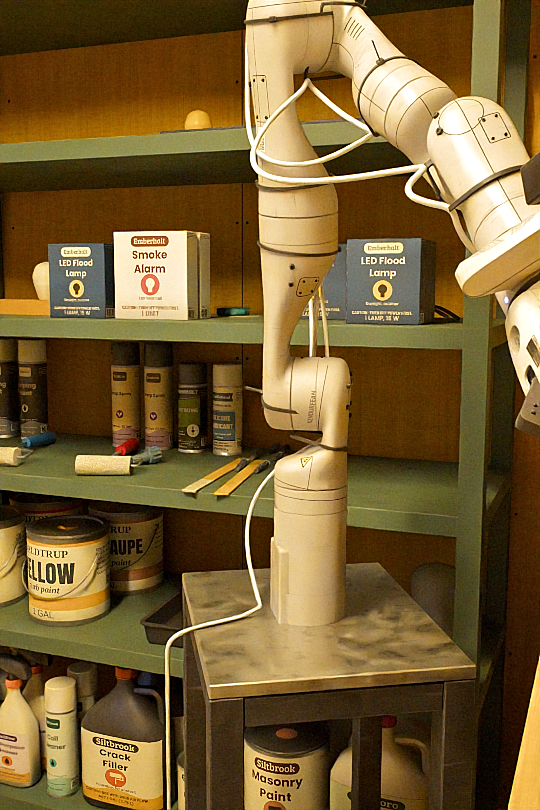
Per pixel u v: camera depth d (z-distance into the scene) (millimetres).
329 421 1058
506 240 608
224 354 2002
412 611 1145
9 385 2097
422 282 1442
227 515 2049
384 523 1449
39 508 2013
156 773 1724
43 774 1895
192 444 1926
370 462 1831
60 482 1669
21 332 1660
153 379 1938
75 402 2161
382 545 1923
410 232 1818
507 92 1676
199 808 1309
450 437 1840
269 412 1077
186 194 1987
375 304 1458
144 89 1993
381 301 1454
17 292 2183
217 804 949
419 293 1430
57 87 2072
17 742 1825
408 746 1588
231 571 1302
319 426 1078
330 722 1783
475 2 1300
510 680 1857
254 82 958
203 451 1939
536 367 591
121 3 1713
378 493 1558
